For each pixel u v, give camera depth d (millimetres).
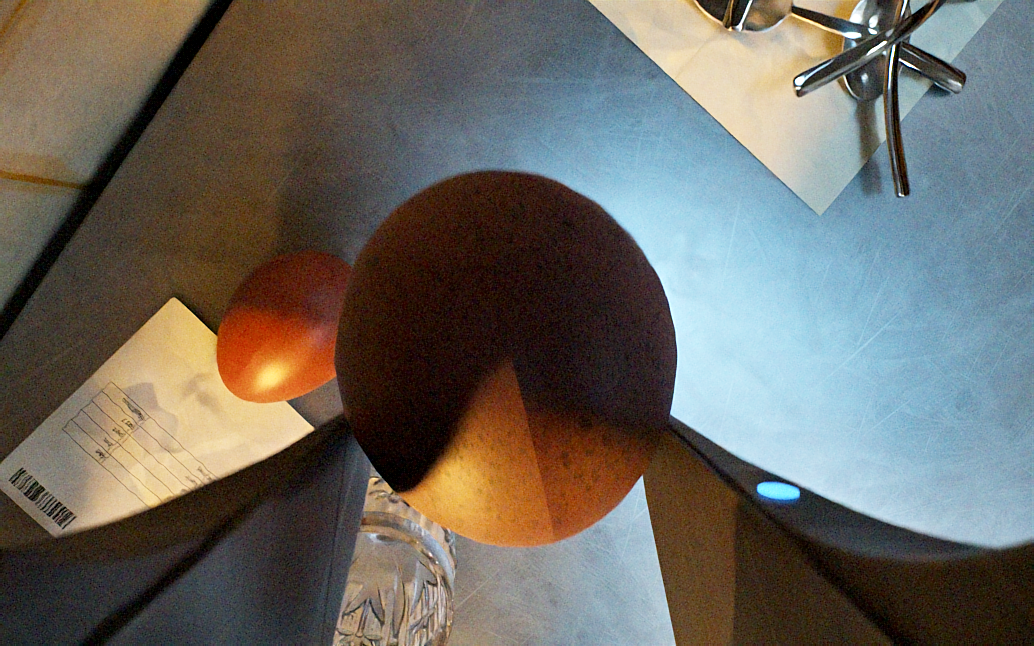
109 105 323
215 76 336
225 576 77
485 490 104
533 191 105
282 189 344
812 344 377
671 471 122
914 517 392
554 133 354
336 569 122
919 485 391
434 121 348
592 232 104
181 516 80
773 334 374
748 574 88
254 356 296
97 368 345
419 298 98
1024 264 384
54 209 337
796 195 368
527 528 113
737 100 359
